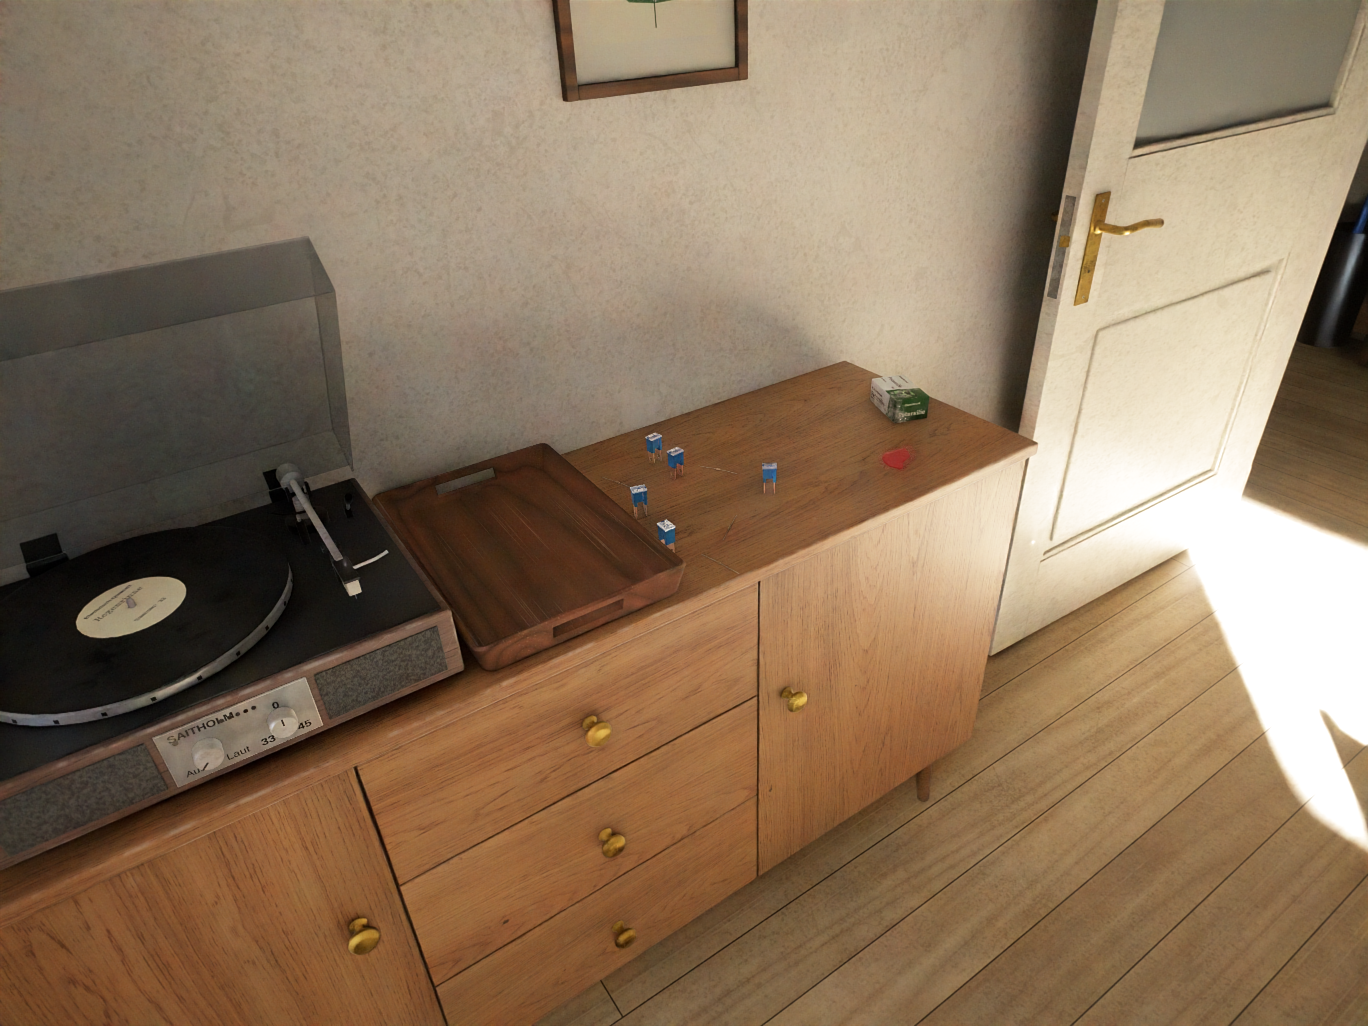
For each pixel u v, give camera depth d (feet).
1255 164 5.926
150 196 3.079
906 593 4.329
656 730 3.681
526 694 3.167
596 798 3.651
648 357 4.591
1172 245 5.825
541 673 3.110
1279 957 4.882
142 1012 2.816
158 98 2.973
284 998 3.141
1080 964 4.900
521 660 3.129
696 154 4.232
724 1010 4.773
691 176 4.269
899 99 4.795
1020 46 5.137
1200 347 6.667
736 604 3.621
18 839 2.399
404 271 3.688
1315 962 4.849
